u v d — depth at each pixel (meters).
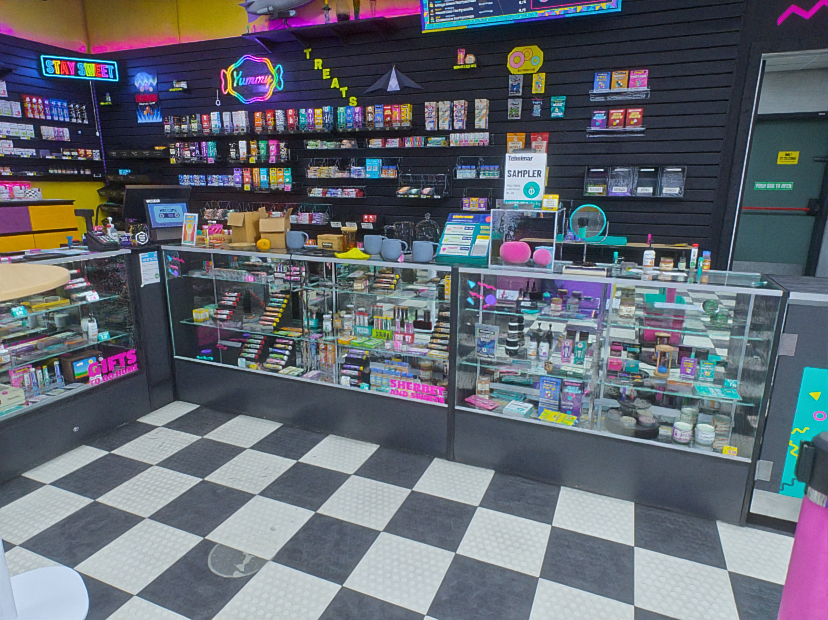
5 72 4.329
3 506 2.136
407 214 4.143
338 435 2.726
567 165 3.609
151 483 2.298
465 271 2.243
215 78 4.531
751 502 2.003
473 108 3.757
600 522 2.055
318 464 2.458
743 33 3.073
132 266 2.785
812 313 1.789
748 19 3.050
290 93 4.313
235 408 2.978
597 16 3.327
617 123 3.364
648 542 1.944
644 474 2.139
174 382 3.125
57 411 2.487
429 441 2.513
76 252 2.626
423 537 1.960
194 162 4.656
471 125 3.790
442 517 2.077
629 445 2.136
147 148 4.957
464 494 2.230
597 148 3.496
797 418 1.876
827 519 0.770
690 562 1.845
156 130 4.963
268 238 2.821
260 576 1.764
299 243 2.769
